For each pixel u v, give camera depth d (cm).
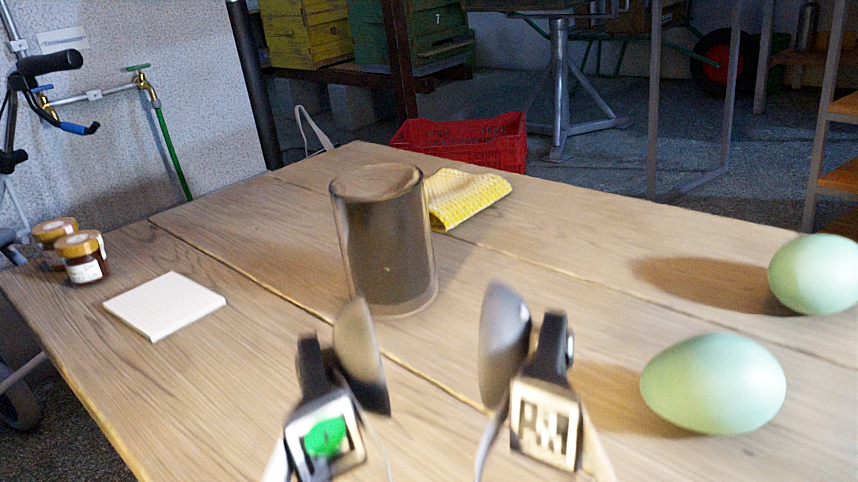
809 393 40.0
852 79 336.0
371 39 343.5
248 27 210.0
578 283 55.3
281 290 61.0
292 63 411.0
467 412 42.2
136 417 46.3
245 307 58.9
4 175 127.4
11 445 159.6
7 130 121.4
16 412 159.7
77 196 180.6
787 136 286.6
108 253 74.7
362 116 391.9
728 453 36.5
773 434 37.3
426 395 44.3
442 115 350.1
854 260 44.1
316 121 424.2
